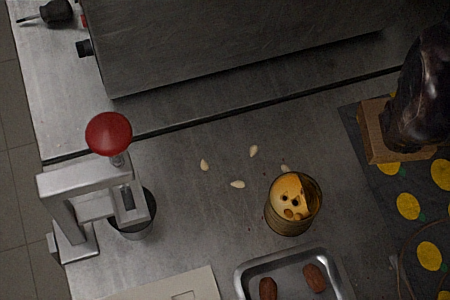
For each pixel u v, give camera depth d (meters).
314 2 0.949
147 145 1.021
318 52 1.095
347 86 1.072
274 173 1.009
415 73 0.803
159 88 1.060
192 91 1.060
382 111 0.995
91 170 0.759
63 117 1.035
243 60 1.041
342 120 1.046
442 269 0.957
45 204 0.764
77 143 1.019
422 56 0.790
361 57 1.094
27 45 1.084
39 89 1.053
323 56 1.092
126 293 0.913
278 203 0.924
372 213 0.988
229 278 0.944
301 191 0.930
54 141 1.019
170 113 1.043
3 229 1.865
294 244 0.966
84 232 0.939
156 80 1.014
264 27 0.969
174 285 0.919
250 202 0.990
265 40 1.005
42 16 1.079
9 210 1.887
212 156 1.017
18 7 1.112
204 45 0.964
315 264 0.955
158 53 0.945
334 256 0.941
